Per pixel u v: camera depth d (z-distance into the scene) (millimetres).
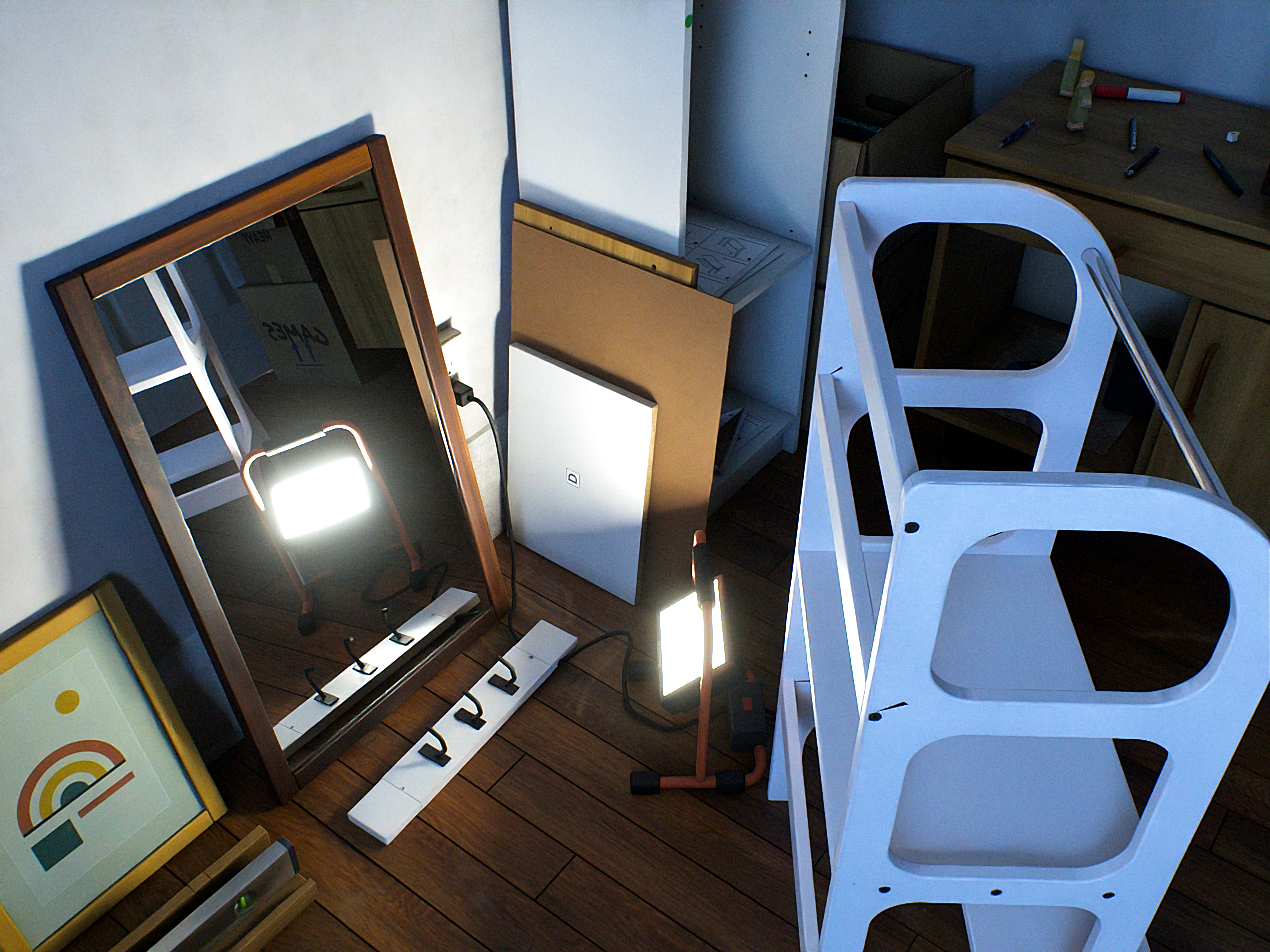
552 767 1694
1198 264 1674
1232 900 1539
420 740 1706
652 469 1803
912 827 1084
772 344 2131
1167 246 1688
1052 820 1090
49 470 1340
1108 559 2021
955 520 781
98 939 1494
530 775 1683
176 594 1564
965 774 1128
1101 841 1073
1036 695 895
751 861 1580
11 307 1231
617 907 1529
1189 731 903
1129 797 1109
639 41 1493
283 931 1502
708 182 2035
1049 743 1156
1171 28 1975
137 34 1227
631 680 1809
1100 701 891
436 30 1551
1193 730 903
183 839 1583
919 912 1525
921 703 892
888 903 1057
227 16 1301
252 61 1348
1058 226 1105
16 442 1294
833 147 1937
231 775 1682
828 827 1086
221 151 1361
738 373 2216
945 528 785
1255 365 1697
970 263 2053
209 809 1606
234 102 1350
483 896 1540
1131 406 2067
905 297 2313
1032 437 2033
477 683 1784
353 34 1446
